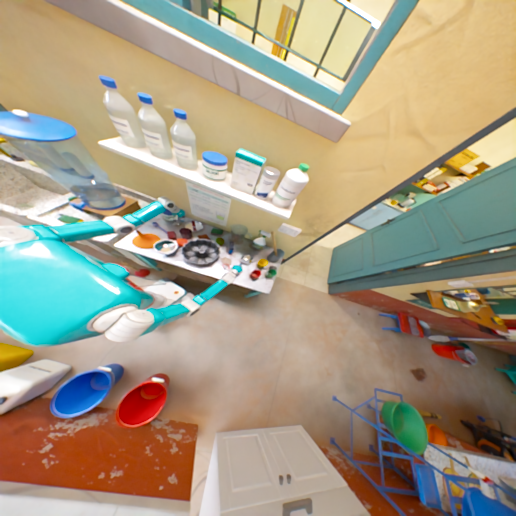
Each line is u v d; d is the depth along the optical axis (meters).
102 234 0.669
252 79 0.407
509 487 1.149
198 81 0.468
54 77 0.560
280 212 0.677
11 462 0.636
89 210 0.900
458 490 1.044
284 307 1.833
